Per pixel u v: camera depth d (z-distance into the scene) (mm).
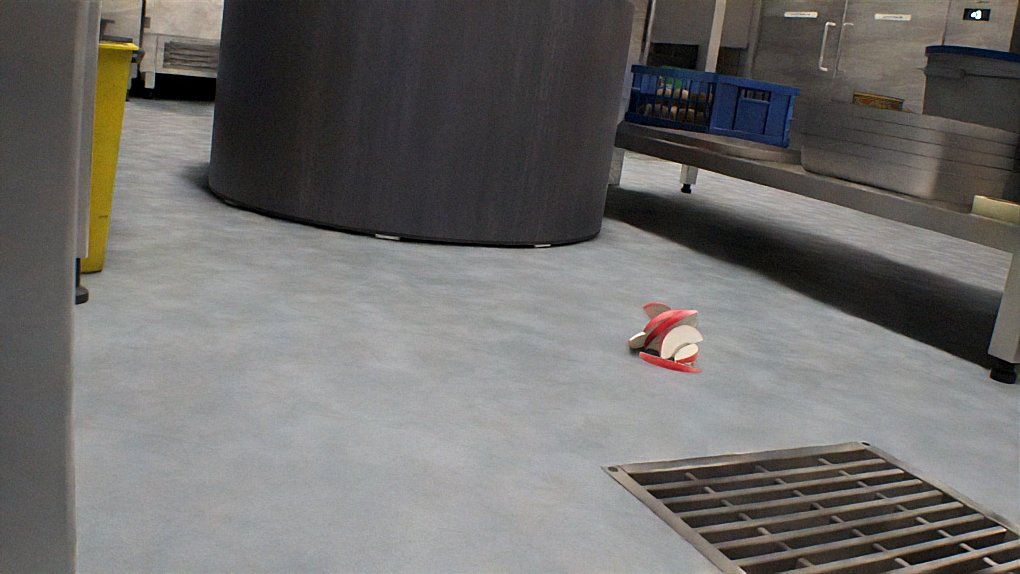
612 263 1510
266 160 1482
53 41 266
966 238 1136
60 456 300
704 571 552
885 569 600
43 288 284
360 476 621
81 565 461
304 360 838
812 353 1109
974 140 1284
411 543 542
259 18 1460
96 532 495
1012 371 1086
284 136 1455
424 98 1399
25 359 287
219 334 875
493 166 1456
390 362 867
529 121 1465
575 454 710
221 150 1584
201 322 903
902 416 905
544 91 1466
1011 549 629
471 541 554
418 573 509
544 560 543
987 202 1138
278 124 1458
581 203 1611
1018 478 766
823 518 657
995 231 1095
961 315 1486
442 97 1403
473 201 1459
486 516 589
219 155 1594
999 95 1547
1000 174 1331
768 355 1073
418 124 1408
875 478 741
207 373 768
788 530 644
